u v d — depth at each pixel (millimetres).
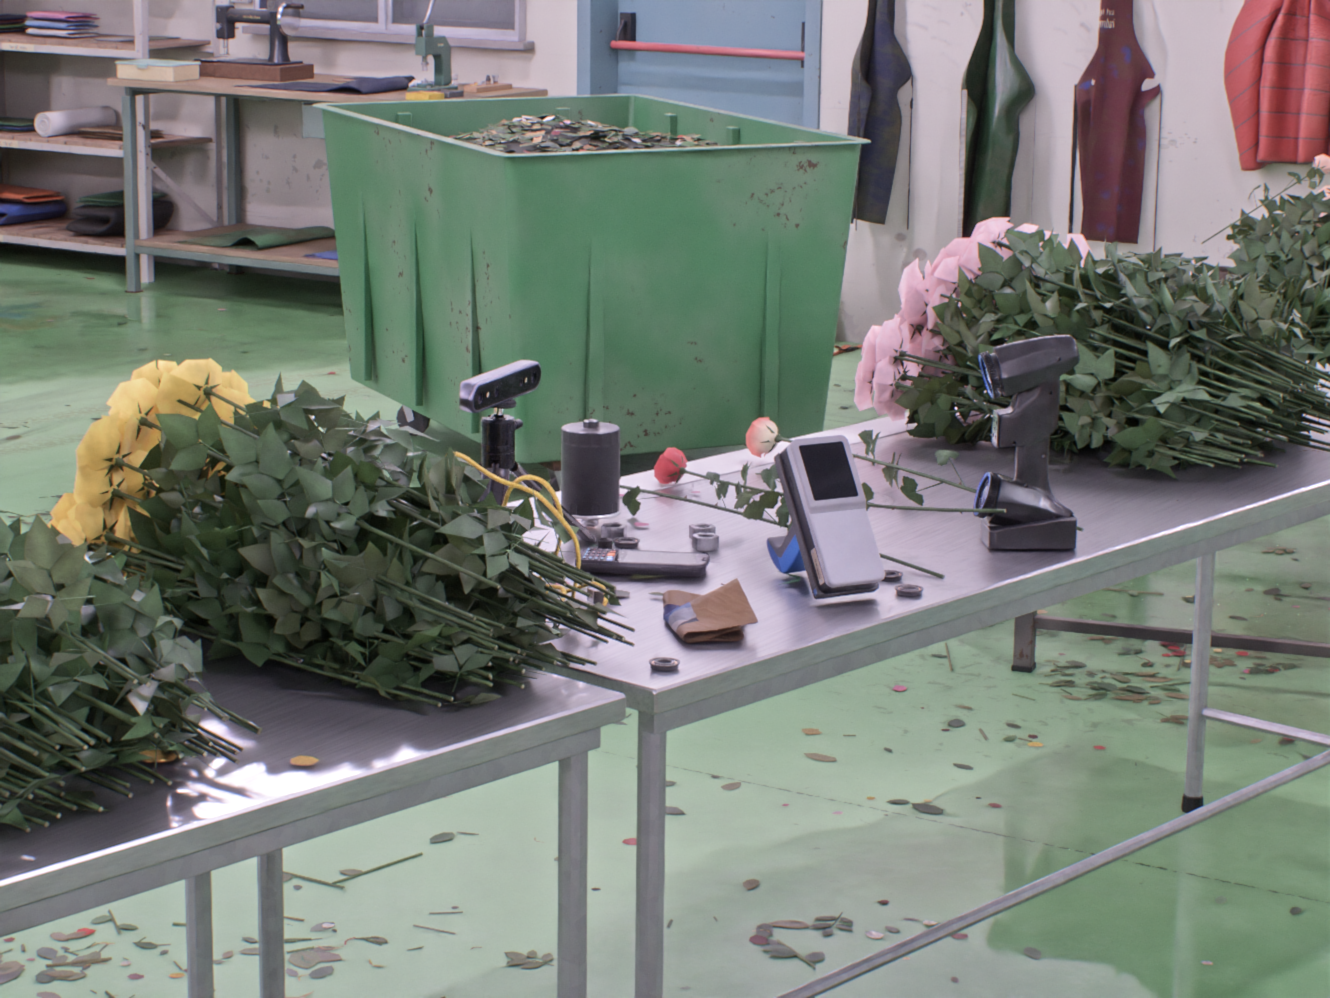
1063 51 9595
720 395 7642
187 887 3577
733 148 7428
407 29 10968
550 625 3357
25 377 9384
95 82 11877
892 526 3854
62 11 11655
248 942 4683
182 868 2698
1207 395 4155
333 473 3214
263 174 11493
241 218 11547
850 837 5208
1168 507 3982
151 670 2867
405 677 3085
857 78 9793
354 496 3159
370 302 8273
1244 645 6081
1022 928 4785
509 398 3653
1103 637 6510
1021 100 9606
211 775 2814
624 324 7462
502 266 7340
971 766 5611
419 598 3127
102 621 2849
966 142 9617
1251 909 4881
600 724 3073
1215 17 9296
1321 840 5220
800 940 4722
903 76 9862
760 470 4178
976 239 4515
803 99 10340
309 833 2811
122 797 2747
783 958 4646
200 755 2874
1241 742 5779
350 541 3173
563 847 3119
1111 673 6227
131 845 2626
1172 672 6255
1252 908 4886
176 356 9783
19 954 4619
